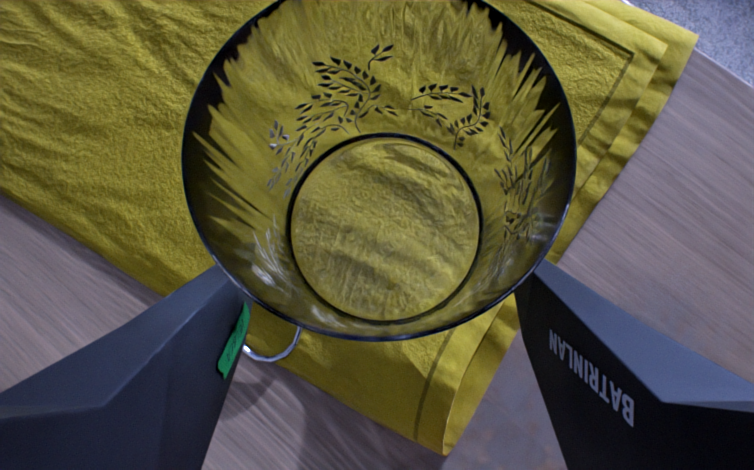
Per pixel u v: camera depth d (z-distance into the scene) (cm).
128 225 22.7
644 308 21.0
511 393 20.8
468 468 20.6
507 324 21.1
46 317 22.6
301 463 21.0
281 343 21.6
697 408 6.4
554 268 11.1
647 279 21.2
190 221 22.5
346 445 21.0
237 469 21.1
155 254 22.5
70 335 22.4
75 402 7.1
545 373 10.8
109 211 22.9
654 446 7.3
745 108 22.0
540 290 10.7
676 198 21.6
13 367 22.3
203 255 22.3
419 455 20.7
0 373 22.3
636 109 22.1
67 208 23.0
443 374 19.5
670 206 21.6
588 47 22.5
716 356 20.6
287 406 21.4
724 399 7.2
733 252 21.1
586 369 9.0
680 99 22.2
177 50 23.8
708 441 6.3
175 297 9.9
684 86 22.3
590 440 9.1
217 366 10.4
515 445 20.6
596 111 22.0
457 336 20.1
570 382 9.7
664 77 22.3
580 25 22.6
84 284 22.7
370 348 20.7
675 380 7.6
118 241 22.7
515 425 20.7
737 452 5.9
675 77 22.2
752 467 5.7
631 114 22.1
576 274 21.4
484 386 20.8
